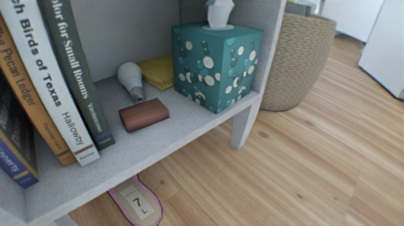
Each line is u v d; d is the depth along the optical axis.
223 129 0.534
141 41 0.409
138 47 0.412
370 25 0.975
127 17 0.356
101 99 0.325
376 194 0.349
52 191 0.175
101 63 0.372
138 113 0.264
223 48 0.225
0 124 0.142
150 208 0.326
